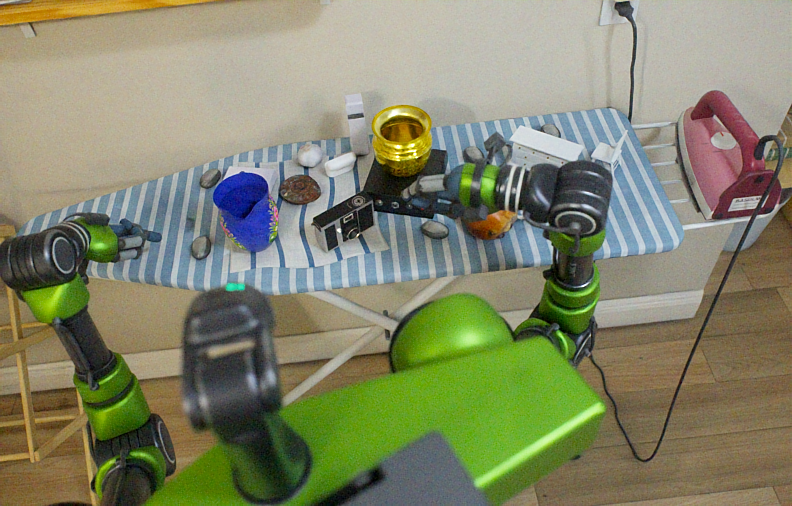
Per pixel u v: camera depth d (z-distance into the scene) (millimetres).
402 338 688
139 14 1172
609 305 1967
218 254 1184
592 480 1748
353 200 1148
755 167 1077
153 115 1336
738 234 2119
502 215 1125
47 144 1368
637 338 2014
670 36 1297
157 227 1239
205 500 555
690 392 1888
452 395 600
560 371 608
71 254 903
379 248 1164
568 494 1729
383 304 1884
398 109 1181
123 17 1174
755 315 2035
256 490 531
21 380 1493
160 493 563
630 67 1255
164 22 1188
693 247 1806
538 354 621
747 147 1084
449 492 414
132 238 1038
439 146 1327
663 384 1910
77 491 1832
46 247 856
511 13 1231
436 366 621
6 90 1265
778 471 1727
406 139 1236
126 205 1284
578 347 1046
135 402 999
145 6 1006
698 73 1370
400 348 687
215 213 1251
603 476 1753
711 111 1207
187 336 483
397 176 1191
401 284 1822
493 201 853
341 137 1418
